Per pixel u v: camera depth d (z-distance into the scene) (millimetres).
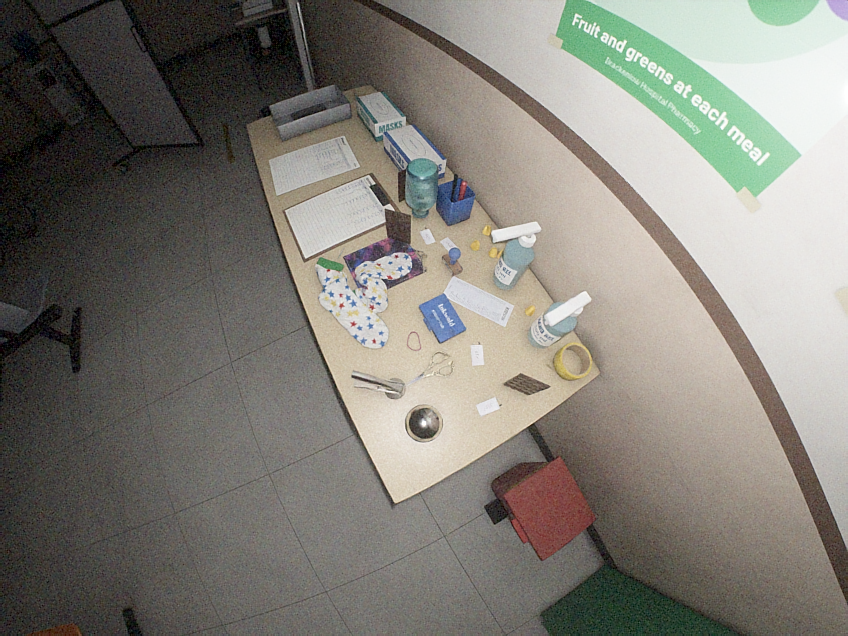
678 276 422
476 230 871
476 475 1257
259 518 1120
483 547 1125
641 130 369
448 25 605
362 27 995
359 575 1053
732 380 375
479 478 1252
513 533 1151
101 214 1801
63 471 1041
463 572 1076
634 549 819
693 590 552
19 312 851
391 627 956
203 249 1674
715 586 468
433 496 1215
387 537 1132
